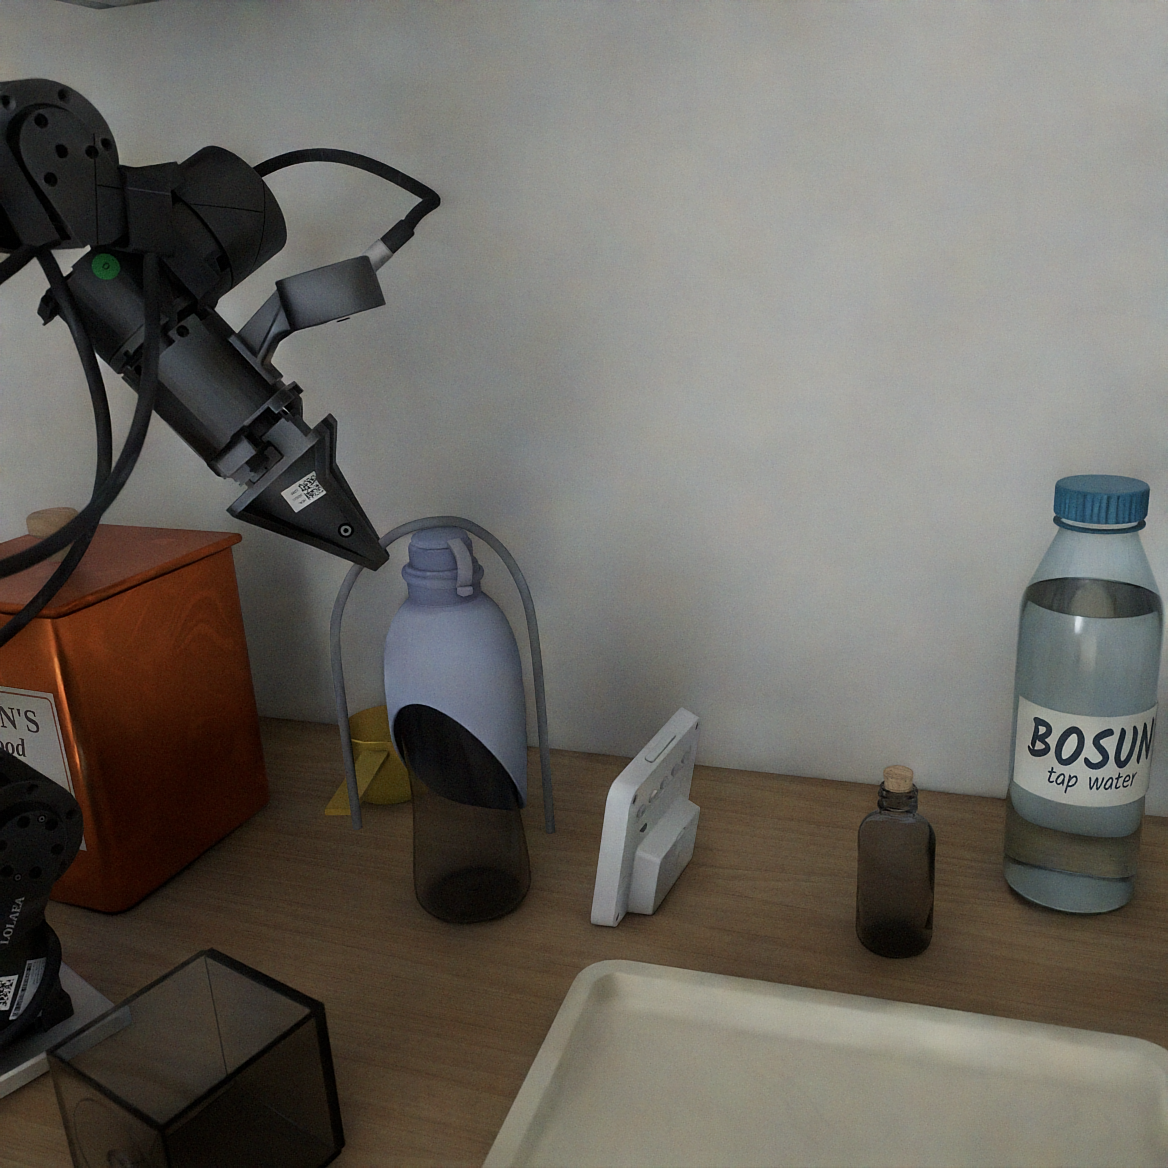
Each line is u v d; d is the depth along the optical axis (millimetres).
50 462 936
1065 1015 541
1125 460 657
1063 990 558
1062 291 641
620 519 777
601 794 775
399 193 758
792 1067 513
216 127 789
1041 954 586
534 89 706
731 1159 465
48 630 609
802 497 729
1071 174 622
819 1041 527
